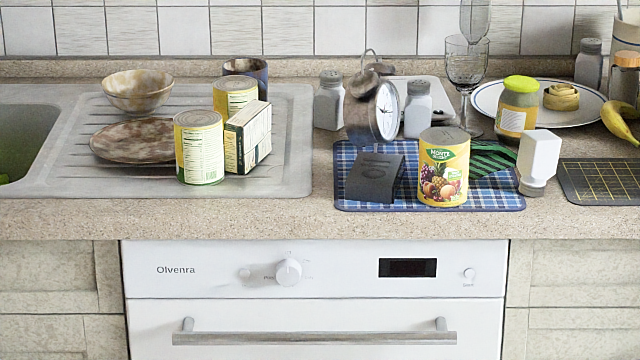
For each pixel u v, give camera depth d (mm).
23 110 2144
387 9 2226
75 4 2221
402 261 1782
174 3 2220
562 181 1826
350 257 1780
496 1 2220
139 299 1818
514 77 1944
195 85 2217
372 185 1745
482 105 2093
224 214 1728
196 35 2246
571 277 1823
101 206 1753
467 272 1787
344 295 1808
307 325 1836
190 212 1734
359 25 2239
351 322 1834
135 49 2258
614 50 2128
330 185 1820
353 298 1819
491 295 1809
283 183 1819
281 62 2259
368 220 1727
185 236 1737
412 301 1818
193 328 1838
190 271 1789
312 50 2260
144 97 2039
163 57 2268
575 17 2233
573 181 1826
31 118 2150
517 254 1797
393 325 1836
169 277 1794
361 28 2241
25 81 2252
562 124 2014
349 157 1912
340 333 1780
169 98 2175
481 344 1851
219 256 1779
